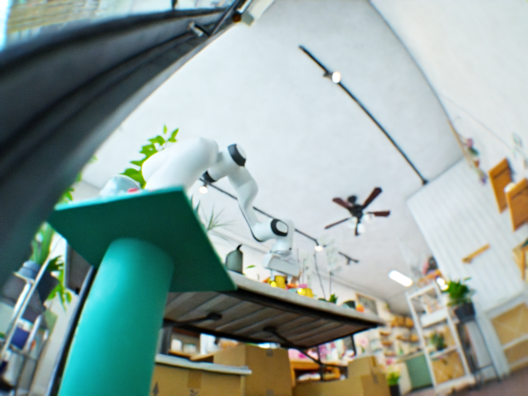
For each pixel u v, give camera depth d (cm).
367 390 93.4
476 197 277.7
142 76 30.9
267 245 453.1
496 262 222.6
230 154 95.8
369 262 518.6
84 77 19.9
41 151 15.1
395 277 572.7
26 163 13.6
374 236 448.2
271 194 362.1
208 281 53.7
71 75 17.1
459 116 227.4
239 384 73.5
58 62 13.8
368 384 96.4
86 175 320.8
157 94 247.4
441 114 268.5
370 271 550.4
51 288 97.7
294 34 210.5
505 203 212.8
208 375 68.7
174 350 228.7
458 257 267.4
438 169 334.0
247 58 226.9
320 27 205.1
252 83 246.3
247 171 109.4
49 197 15.6
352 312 122.8
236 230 419.2
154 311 36.7
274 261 109.0
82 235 41.3
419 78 237.4
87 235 41.3
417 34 161.9
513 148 141.0
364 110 269.1
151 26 29.2
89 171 316.0
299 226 416.6
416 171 335.8
